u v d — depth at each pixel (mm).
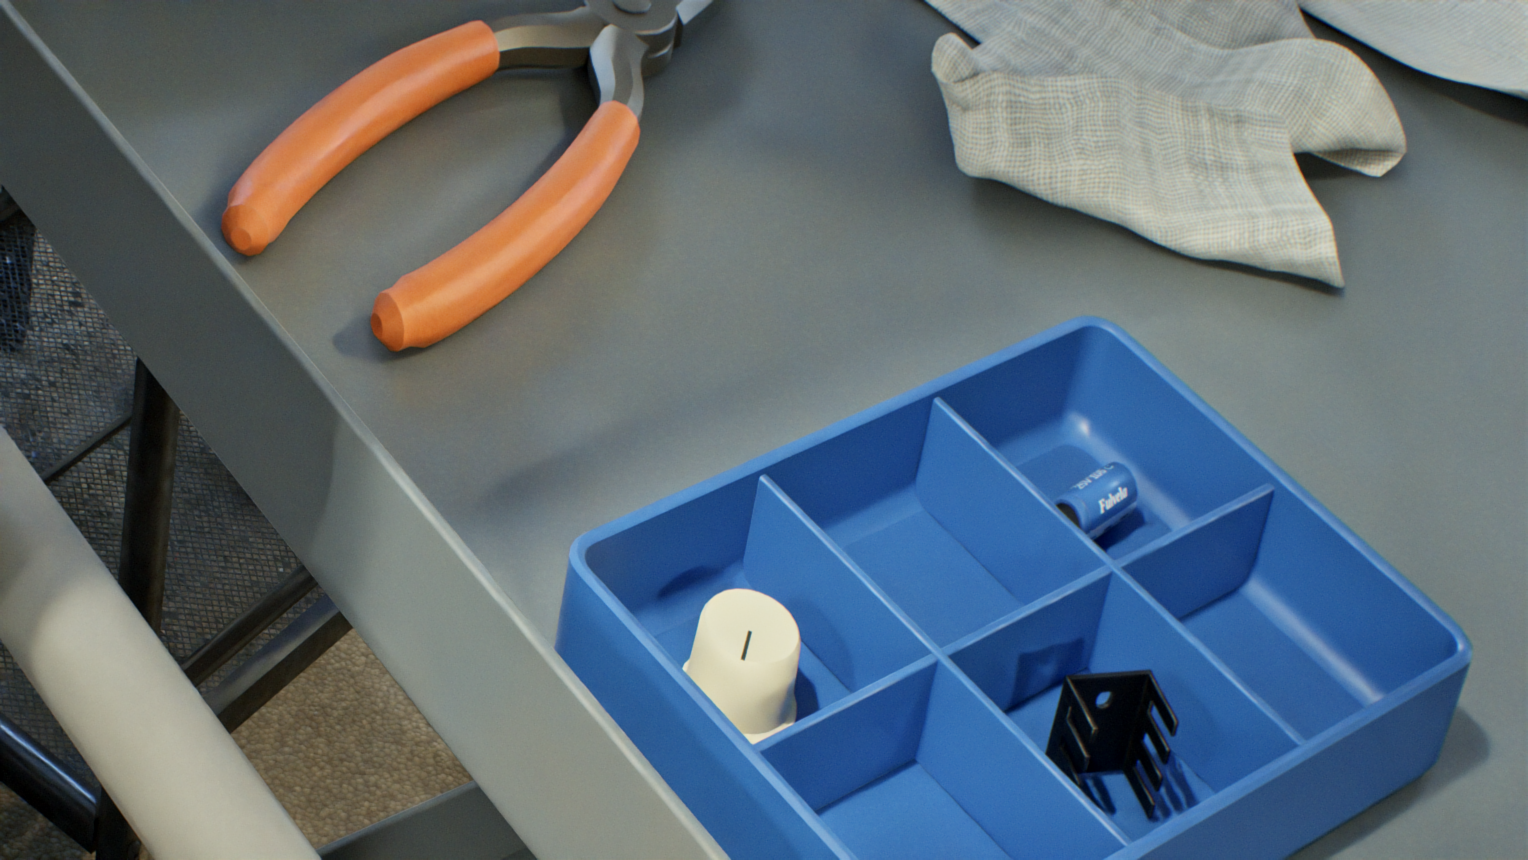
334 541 646
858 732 616
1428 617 654
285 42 786
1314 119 805
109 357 1930
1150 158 784
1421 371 763
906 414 677
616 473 688
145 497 1528
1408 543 715
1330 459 732
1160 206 778
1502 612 703
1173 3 846
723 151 782
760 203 769
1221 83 817
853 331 738
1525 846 650
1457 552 715
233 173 744
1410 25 877
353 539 639
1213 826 603
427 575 620
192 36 781
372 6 803
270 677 1736
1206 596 681
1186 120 793
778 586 656
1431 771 662
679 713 605
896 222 772
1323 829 636
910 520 687
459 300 705
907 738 629
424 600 623
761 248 756
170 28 782
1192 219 777
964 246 770
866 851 614
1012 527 670
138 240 686
